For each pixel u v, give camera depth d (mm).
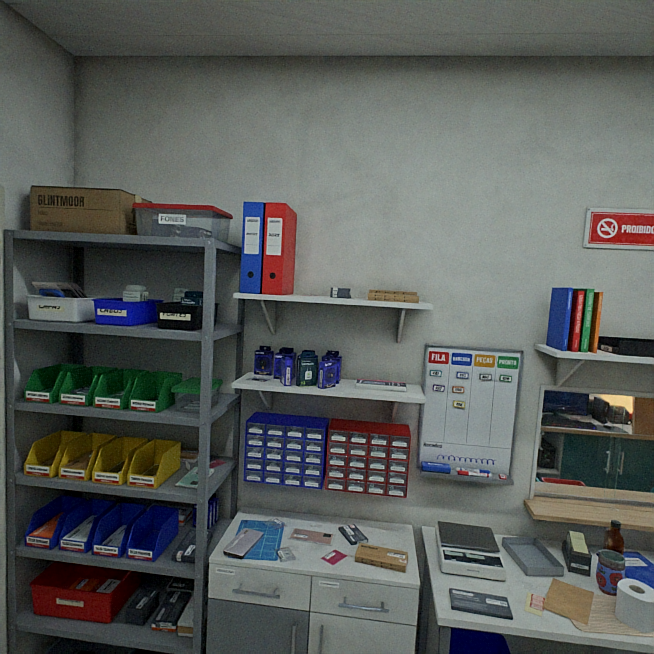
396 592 1583
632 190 1759
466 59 1788
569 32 1592
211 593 1664
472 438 1896
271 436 1970
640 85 1726
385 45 1741
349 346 1935
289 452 1949
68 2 1577
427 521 1960
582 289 1660
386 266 1890
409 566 1670
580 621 1425
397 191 1860
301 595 1625
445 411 1899
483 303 1858
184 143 1943
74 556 1721
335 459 1874
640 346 1604
